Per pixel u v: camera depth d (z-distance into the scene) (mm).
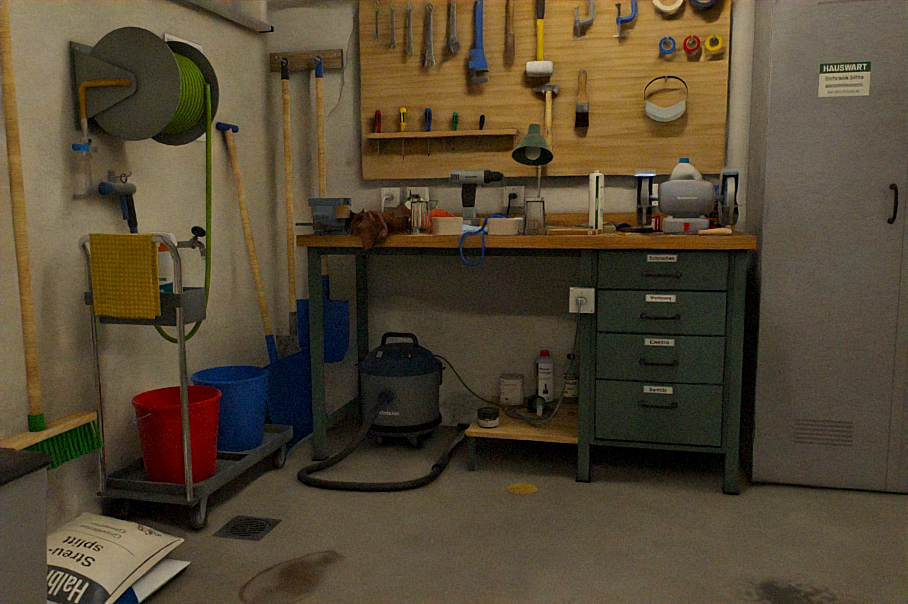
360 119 3368
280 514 2476
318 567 2112
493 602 1921
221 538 2301
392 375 3021
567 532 2325
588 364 2684
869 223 2512
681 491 2646
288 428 2945
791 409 2645
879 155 2479
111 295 2217
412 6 3177
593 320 2660
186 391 2253
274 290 3574
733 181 2575
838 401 2605
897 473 2586
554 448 3117
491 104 3180
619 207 3144
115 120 2297
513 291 3302
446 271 3360
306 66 3368
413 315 3424
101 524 1960
